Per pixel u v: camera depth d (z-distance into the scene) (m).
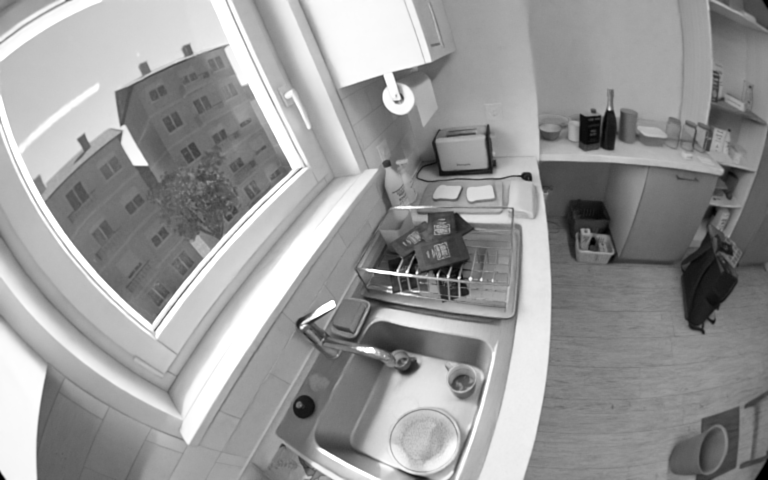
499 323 0.556
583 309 1.209
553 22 0.919
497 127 1.048
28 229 0.128
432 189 1.079
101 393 0.188
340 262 0.789
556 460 0.677
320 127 0.801
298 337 0.633
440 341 0.634
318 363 0.633
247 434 0.450
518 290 0.601
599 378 0.873
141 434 0.226
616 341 0.957
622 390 0.747
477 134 0.982
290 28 0.562
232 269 0.567
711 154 0.581
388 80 0.665
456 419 0.551
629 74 0.850
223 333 0.492
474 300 0.627
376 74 0.646
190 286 0.483
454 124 1.134
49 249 0.174
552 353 1.117
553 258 1.577
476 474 0.314
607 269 1.305
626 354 0.869
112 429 0.176
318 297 0.704
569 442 0.714
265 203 0.681
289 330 0.606
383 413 0.628
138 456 0.197
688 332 0.664
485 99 0.980
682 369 0.563
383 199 1.011
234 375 0.405
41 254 0.157
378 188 0.974
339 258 0.784
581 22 0.819
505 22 0.695
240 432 0.434
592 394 0.834
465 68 0.916
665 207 0.815
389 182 0.917
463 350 0.619
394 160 1.083
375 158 0.945
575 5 0.761
